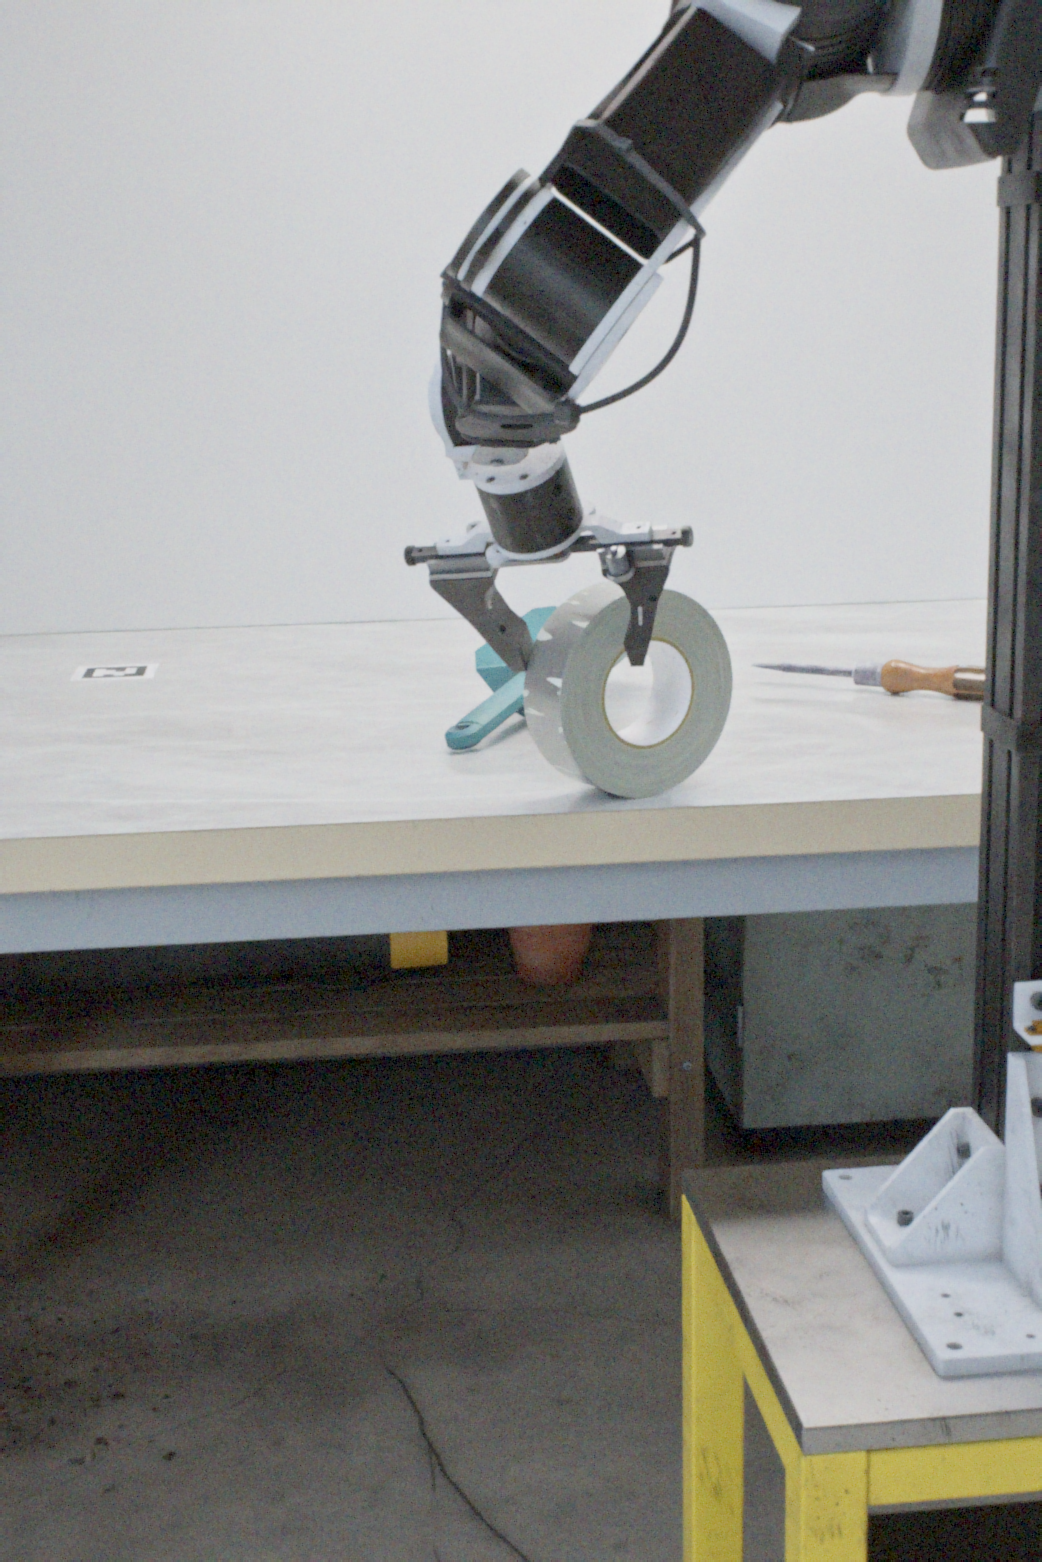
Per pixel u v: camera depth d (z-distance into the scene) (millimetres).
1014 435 1110
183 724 1583
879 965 2457
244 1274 2249
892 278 2023
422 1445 1910
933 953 2460
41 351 1955
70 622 2016
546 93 1950
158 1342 2107
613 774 1312
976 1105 1227
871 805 1316
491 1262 2264
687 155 961
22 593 2005
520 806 1313
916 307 2032
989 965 1192
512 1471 1865
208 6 1901
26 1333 2131
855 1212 1258
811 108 1055
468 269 945
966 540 2091
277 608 2034
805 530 2071
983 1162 1180
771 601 2084
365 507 2020
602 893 1321
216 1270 2259
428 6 1921
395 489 2019
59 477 1983
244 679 1760
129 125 1917
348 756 1463
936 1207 1183
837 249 2011
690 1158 2339
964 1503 1802
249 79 1919
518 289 942
